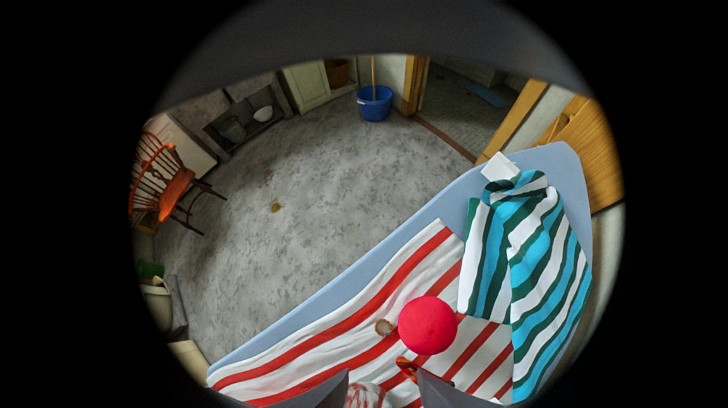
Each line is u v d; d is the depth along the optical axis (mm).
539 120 657
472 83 1986
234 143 1452
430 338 111
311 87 1452
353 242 1073
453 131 1486
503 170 205
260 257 1038
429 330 114
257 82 1090
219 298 902
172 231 1135
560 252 171
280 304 911
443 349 111
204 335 766
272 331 161
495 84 1974
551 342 126
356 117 1600
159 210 743
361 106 1426
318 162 1361
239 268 1003
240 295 922
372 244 1064
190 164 1137
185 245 1072
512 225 193
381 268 193
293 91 1361
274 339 157
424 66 1163
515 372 118
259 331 829
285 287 957
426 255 195
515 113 747
